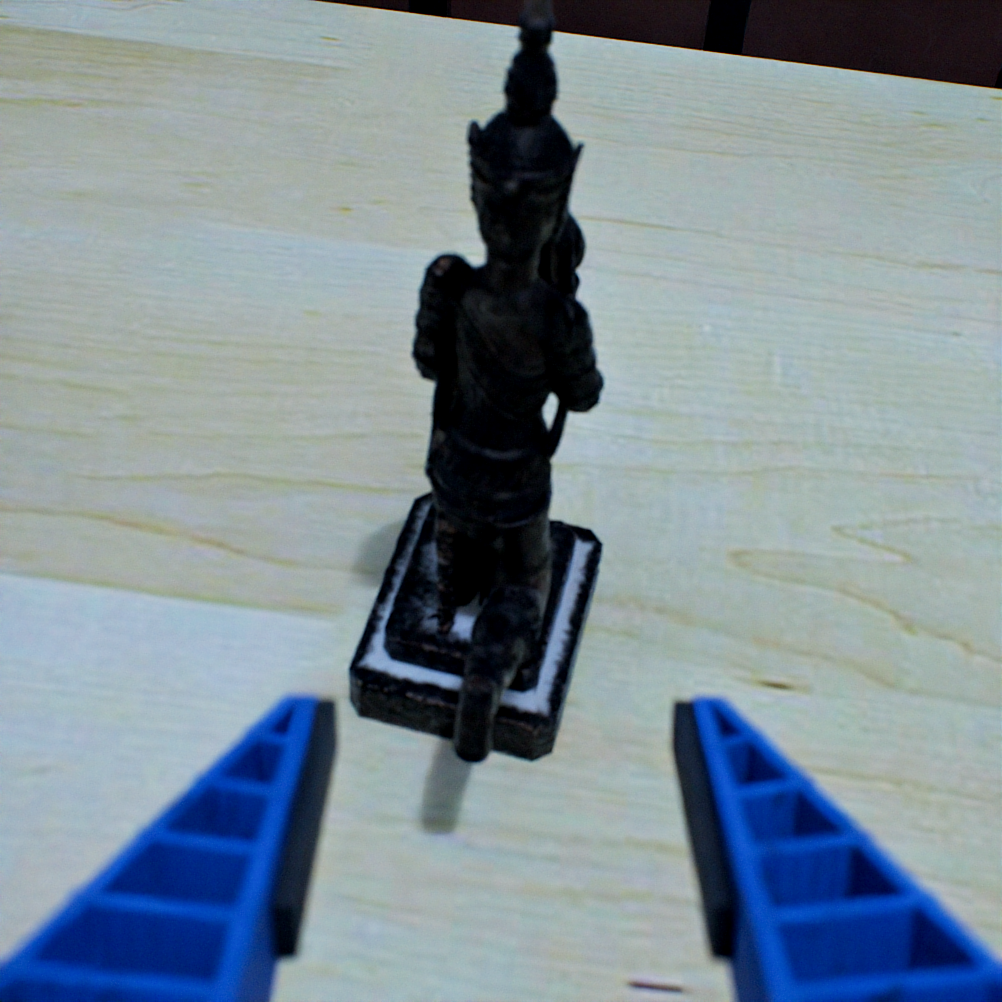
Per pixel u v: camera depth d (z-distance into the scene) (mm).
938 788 266
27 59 398
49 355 324
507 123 209
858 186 385
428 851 251
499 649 236
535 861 251
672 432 321
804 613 290
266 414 316
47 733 261
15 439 307
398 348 333
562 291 246
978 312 355
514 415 238
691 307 349
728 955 121
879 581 297
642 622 286
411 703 261
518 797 259
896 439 324
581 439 318
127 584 284
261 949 115
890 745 271
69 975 105
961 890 253
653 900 248
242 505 299
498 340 230
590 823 257
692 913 247
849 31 1838
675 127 397
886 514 309
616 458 315
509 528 244
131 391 318
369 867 248
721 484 312
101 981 105
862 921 114
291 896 120
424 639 260
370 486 305
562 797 260
